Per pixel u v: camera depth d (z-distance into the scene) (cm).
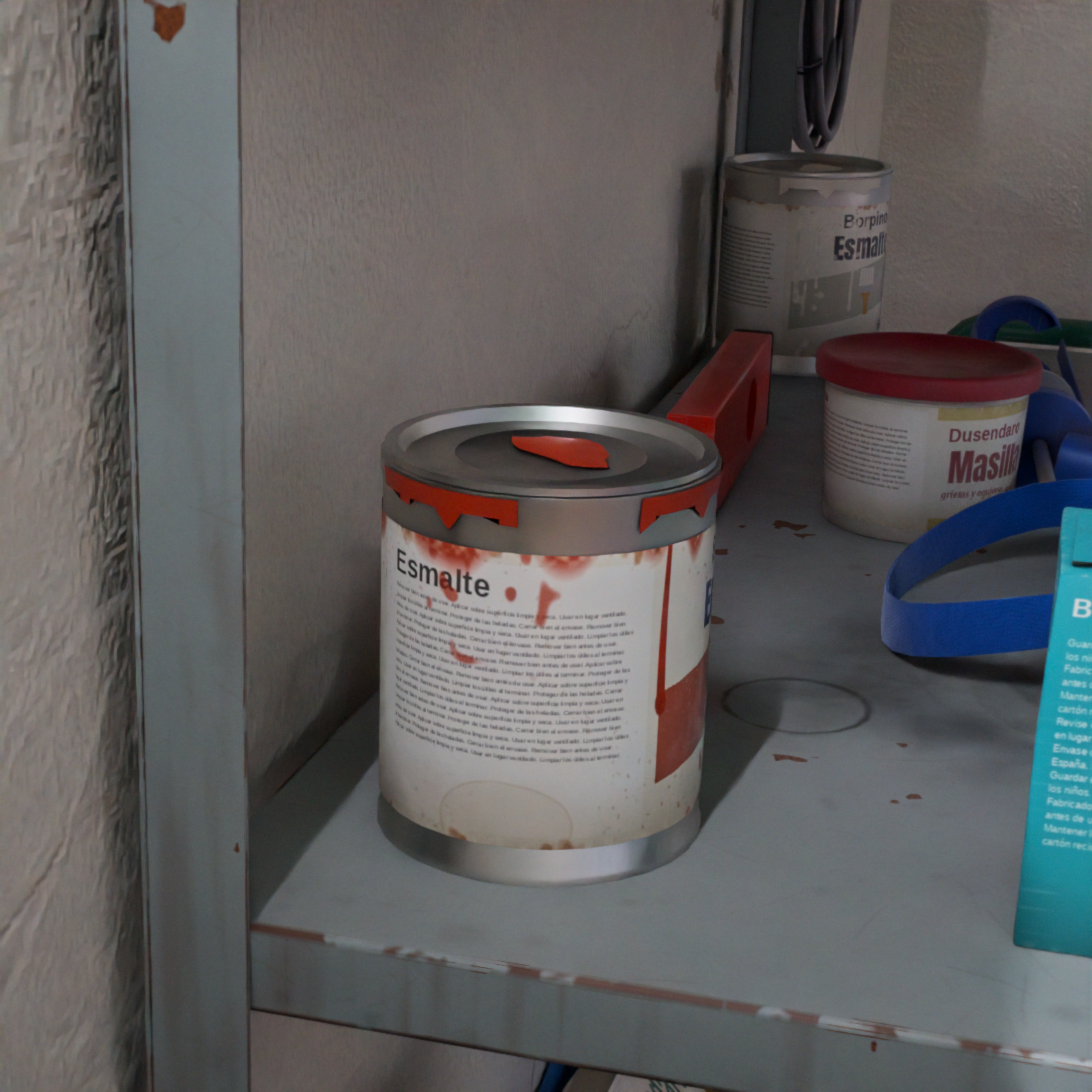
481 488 59.2
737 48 140.3
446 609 60.7
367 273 75.8
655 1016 56.9
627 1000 57.0
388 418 79.8
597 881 62.6
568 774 61.3
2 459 52.0
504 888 62.2
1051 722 57.6
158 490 56.1
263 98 65.0
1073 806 58.2
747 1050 56.5
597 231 108.4
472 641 60.5
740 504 101.1
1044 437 102.6
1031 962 59.0
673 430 65.9
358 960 58.9
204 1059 60.9
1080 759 57.8
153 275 54.4
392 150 76.9
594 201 107.1
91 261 55.3
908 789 69.9
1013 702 77.7
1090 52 217.6
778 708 76.4
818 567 92.2
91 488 56.8
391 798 64.5
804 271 125.7
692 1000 56.6
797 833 66.4
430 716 62.0
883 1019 55.7
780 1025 56.0
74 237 54.3
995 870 64.4
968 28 220.1
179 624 57.1
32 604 54.3
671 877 63.2
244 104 63.7
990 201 224.4
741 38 134.5
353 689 79.4
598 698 60.8
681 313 131.9
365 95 73.6
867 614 86.5
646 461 63.1
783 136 138.5
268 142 65.8
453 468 62.0
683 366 134.4
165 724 58.1
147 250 54.2
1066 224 223.1
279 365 68.7
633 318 118.8
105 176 55.5
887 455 94.8
